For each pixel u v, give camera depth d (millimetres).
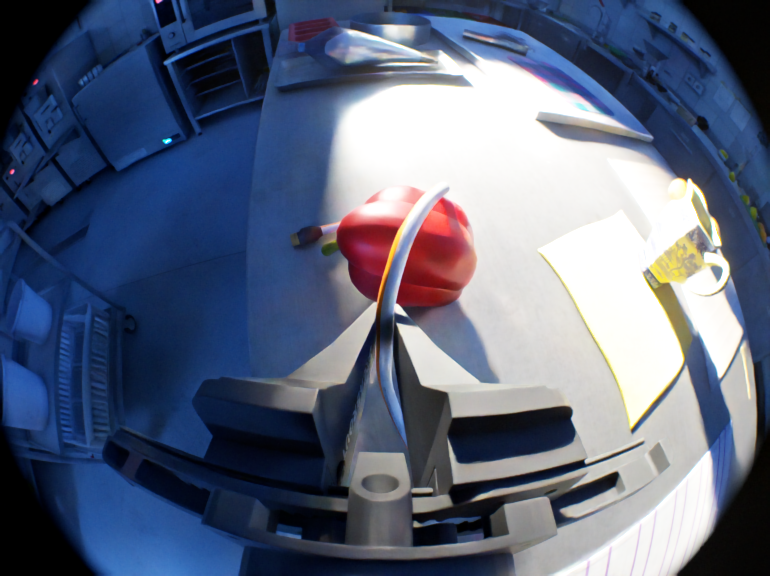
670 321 205
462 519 143
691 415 157
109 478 689
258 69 1884
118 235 1301
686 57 578
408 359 87
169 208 1382
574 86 395
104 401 683
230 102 1613
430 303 176
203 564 603
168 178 1502
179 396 952
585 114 338
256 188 255
